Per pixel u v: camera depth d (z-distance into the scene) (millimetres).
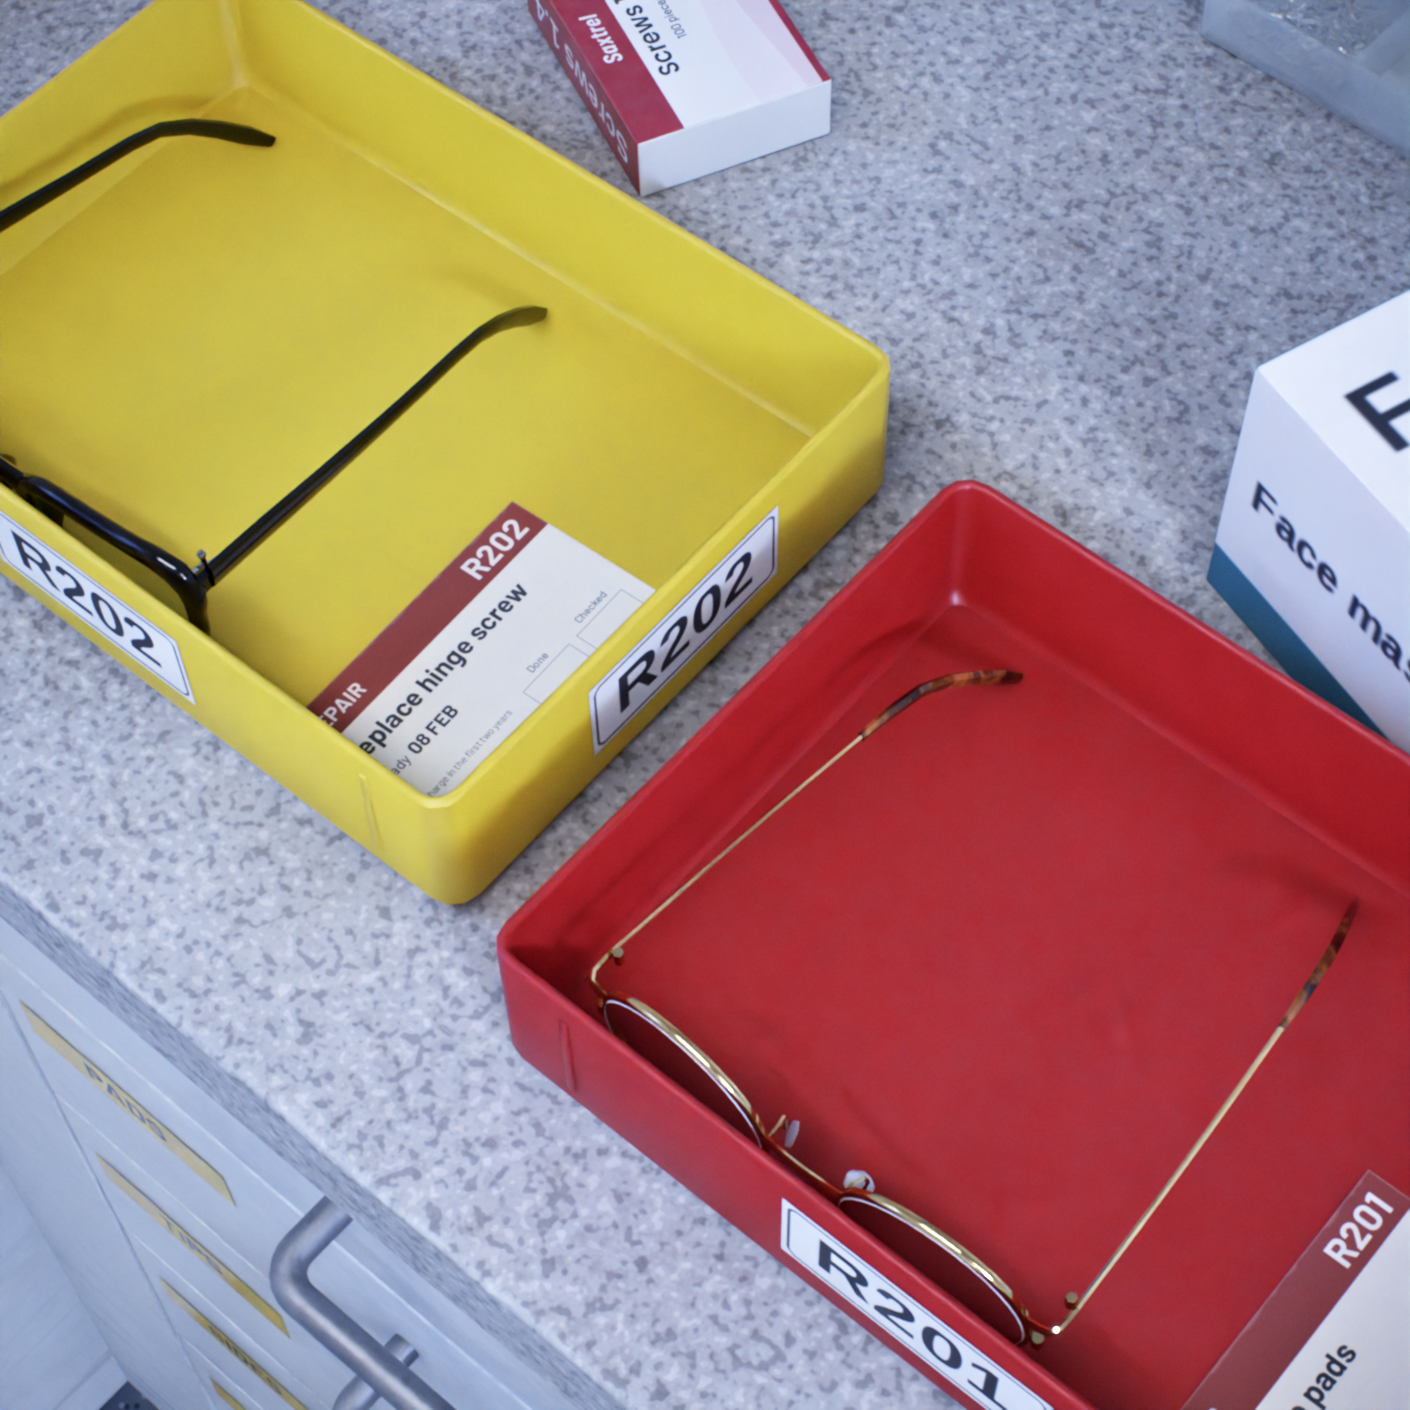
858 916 644
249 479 718
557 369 737
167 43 766
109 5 826
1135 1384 581
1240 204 773
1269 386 629
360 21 820
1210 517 713
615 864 620
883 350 746
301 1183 770
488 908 654
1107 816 658
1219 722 654
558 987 633
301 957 648
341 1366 932
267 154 782
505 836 645
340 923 653
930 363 743
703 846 654
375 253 761
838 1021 630
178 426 729
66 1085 928
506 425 727
